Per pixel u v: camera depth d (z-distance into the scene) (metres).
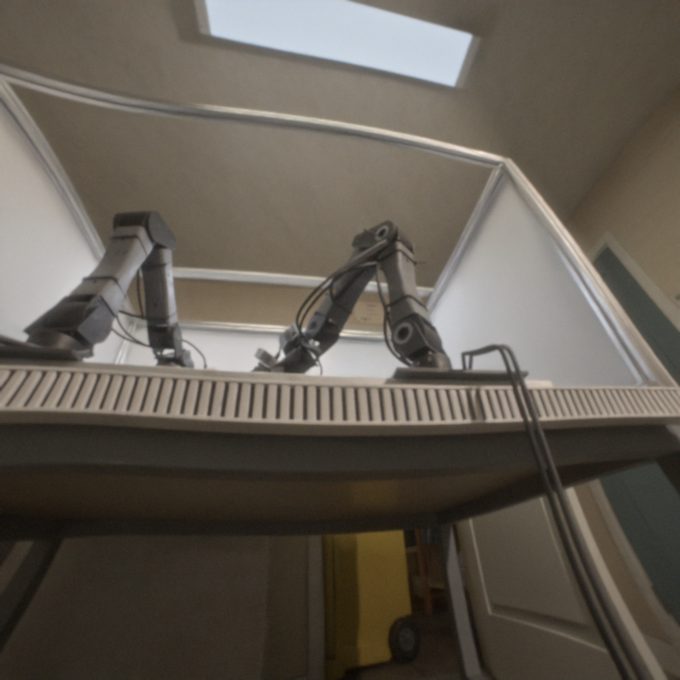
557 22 1.353
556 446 0.378
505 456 0.358
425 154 1.822
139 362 1.300
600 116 1.663
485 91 1.546
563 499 0.257
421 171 1.910
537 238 0.805
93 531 0.890
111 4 1.238
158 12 1.251
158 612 0.919
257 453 0.312
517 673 1.266
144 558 0.988
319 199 2.030
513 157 1.842
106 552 0.978
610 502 1.771
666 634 1.529
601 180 1.945
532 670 1.198
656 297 1.590
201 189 1.893
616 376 0.569
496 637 1.387
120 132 1.579
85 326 0.422
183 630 0.906
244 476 0.319
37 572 0.828
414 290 0.629
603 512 1.793
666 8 1.377
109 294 0.485
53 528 0.859
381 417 0.320
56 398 0.263
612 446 0.392
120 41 1.312
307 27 1.253
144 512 0.841
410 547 3.691
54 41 1.317
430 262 2.521
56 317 0.425
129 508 0.778
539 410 0.357
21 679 0.831
